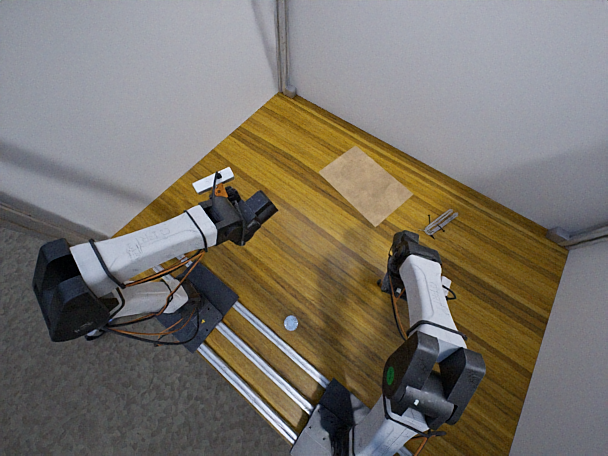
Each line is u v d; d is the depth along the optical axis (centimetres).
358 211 84.1
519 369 65.0
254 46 82.2
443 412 31.9
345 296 72.3
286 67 97.9
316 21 77.6
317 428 56.6
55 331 28.9
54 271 29.5
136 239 33.2
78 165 58.9
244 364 64.9
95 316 32.2
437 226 80.6
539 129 62.6
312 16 77.2
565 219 75.8
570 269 74.2
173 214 83.0
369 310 70.8
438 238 80.2
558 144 62.5
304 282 73.9
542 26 49.5
